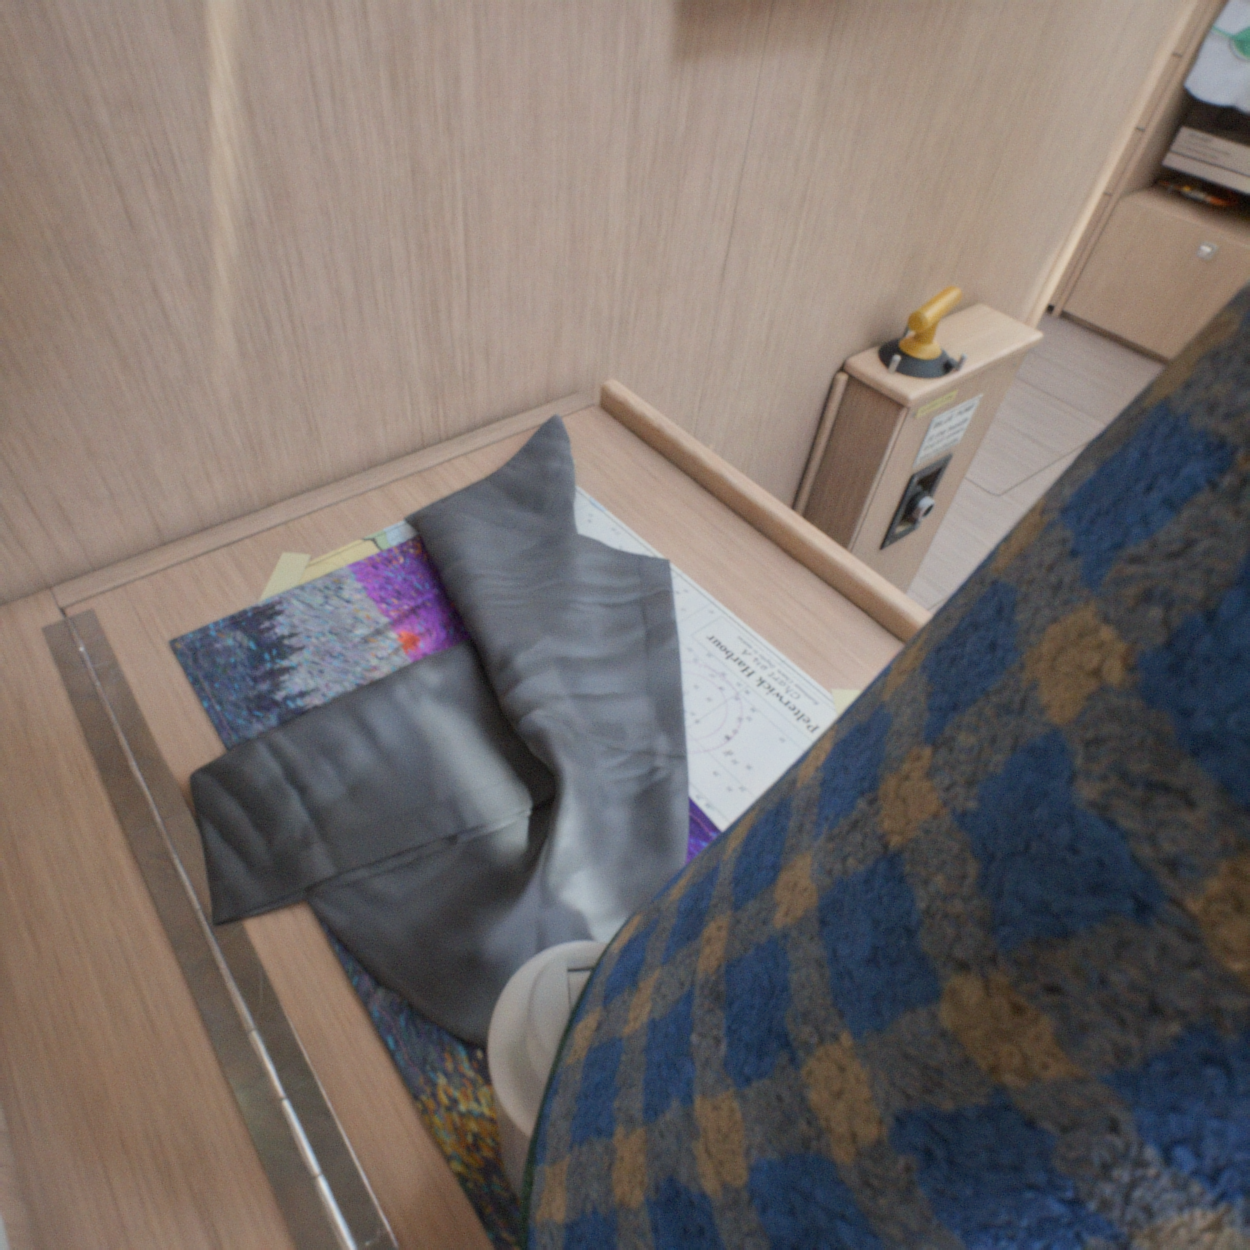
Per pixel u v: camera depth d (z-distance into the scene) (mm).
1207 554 67
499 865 384
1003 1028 78
